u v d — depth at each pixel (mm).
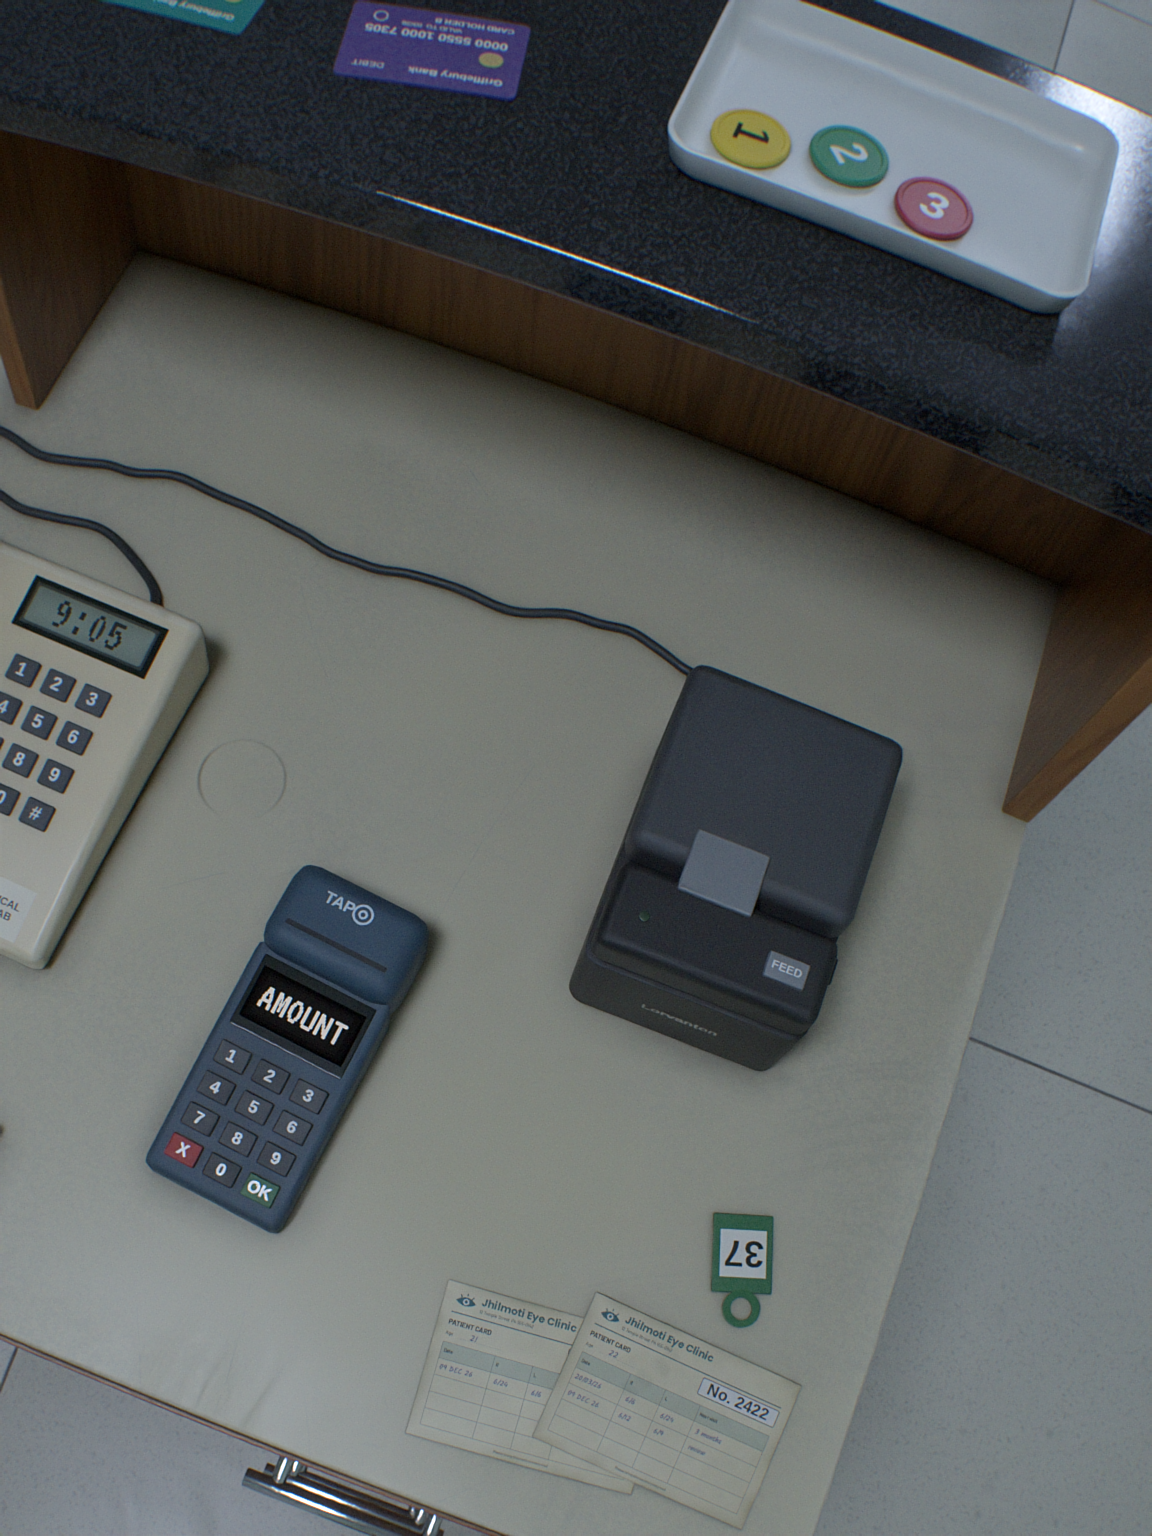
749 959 788
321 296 984
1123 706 793
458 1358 834
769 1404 844
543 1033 884
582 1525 821
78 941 871
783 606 966
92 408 956
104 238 932
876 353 639
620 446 984
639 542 967
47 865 846
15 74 639
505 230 638
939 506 969
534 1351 839
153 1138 849
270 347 979
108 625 857
